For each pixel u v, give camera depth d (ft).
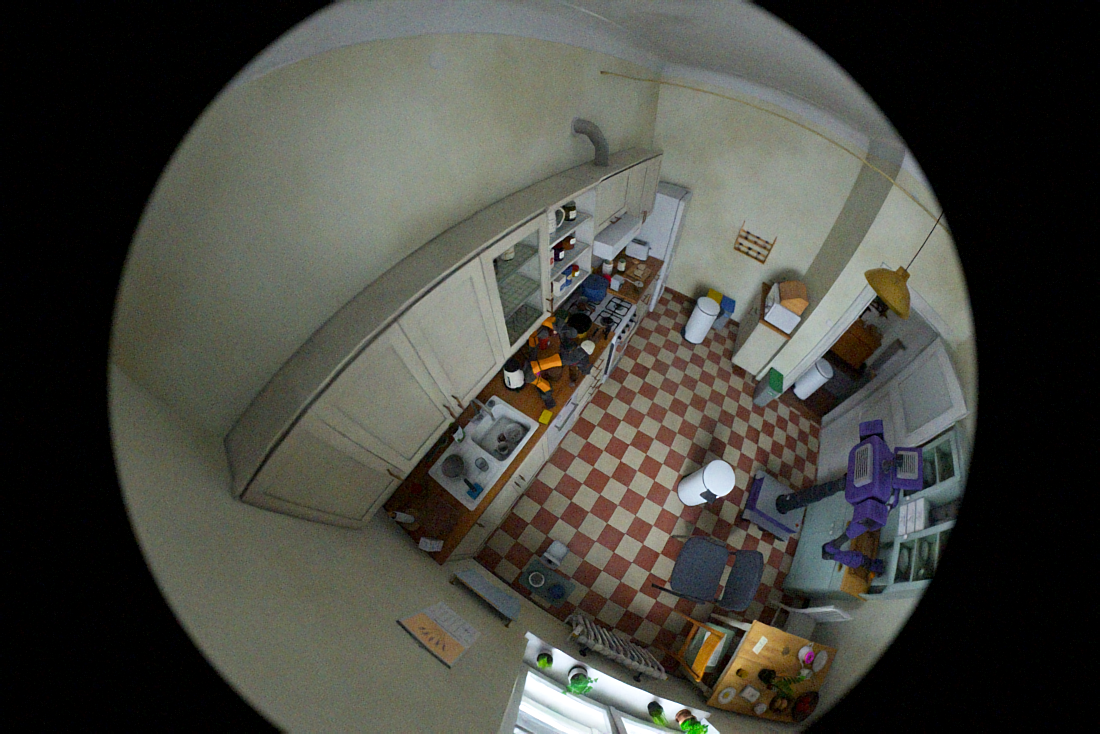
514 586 6.783
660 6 1.304
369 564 2.850
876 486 2.917
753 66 2.601
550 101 3.510
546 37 2.366
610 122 5.219
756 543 6.724
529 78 2.863
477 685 1.809
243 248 1.511
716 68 4.002
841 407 7.548
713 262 10.269
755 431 8.859
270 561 1.404
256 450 1.778
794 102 3.499
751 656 3.328
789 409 9.192
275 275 1.961
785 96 3.530
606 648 4.128
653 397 9.917
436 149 2.714
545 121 3.771
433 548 4.571
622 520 7.721
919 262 2.530
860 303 4.765
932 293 2.526
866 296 4.487
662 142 7.628
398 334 2.763
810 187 5.297
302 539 2.101
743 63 2.688
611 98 4.618
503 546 7.474
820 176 4.752
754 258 8.658
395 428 3.425
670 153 7.815
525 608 5.488
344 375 2.368
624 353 10.251
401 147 2.337
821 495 4.823
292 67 0.777
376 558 3.152
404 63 1.561
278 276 1.998
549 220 4.376
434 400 3.867
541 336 7.361
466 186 3.485
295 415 1.996
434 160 2.804
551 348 7.560
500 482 5.713
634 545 7.277
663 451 8.804
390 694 1.082
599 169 5.106
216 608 0.577
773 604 5.440
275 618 0.958
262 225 1.576
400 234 3.092
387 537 4.149
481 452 6.080
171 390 1.210
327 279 2.549
